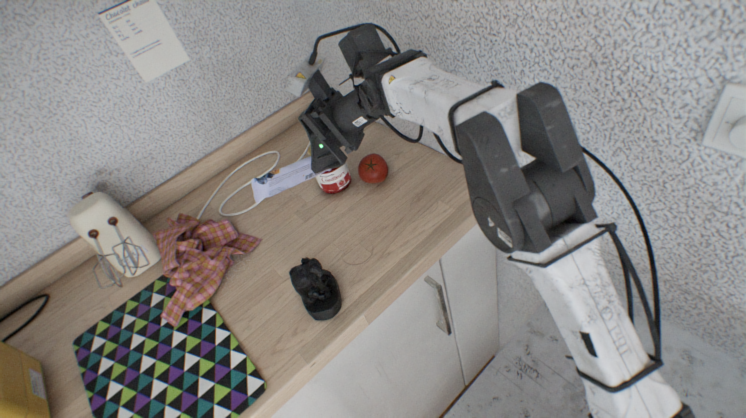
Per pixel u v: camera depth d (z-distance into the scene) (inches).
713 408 19.23
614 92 20.23
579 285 13.75
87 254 35.79
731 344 24.30
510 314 45.12
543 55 21.99
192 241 31.40
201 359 26.24
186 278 30.30
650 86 18.72
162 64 33.76
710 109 17.40
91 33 29.85
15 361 26.23
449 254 32.77
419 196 32.27
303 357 24.97
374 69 19.81
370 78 20.30
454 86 15.76
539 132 13.61
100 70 31.19
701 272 22.81
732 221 19.67
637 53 18.27
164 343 27.75
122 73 32.23
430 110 16.54
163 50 33.36
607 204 25.00
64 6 28.21
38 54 28.41
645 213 23.27
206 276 30.13
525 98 13.40
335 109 24.44
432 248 28.49
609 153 22.64
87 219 28.91
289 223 33.47
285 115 42.81
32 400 25.01
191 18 33.73
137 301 31.00
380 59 21.94
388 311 30.36
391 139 38.25
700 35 16.04
